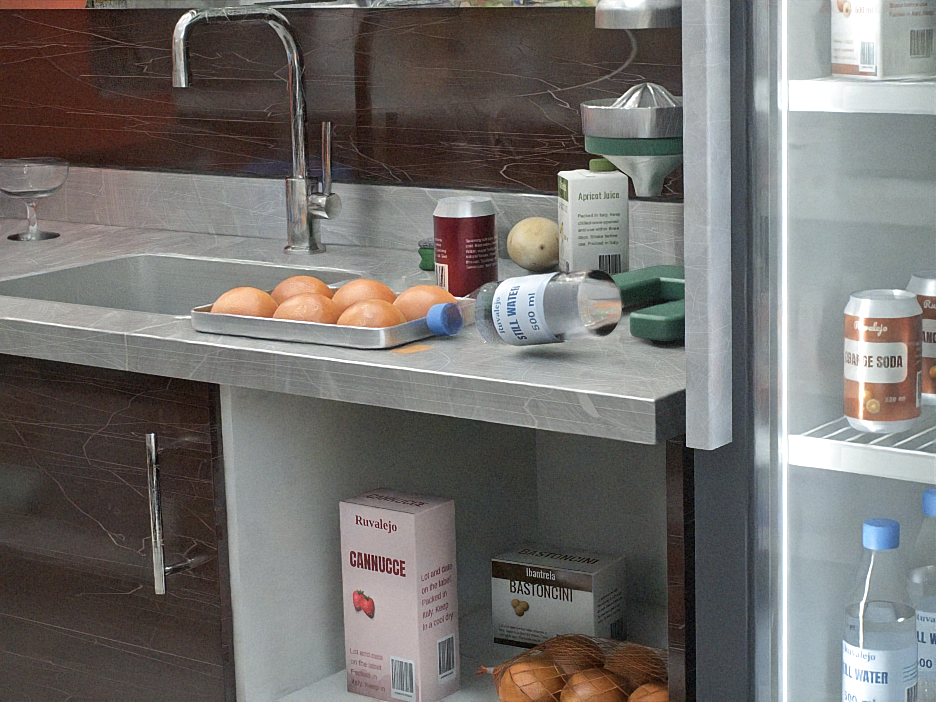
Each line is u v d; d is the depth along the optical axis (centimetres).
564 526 257.3
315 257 260.8
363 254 262.1
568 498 256.2
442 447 242.6
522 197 251.8
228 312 212.1
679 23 201.9
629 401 178.4
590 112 204.6
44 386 227.1
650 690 203.6
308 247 263.3
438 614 219.5
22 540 233.8
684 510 182.6
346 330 202.2
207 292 263.5
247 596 218.2
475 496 248.6
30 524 232.5
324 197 260.6
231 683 219.1
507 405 186.4
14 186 306.1
